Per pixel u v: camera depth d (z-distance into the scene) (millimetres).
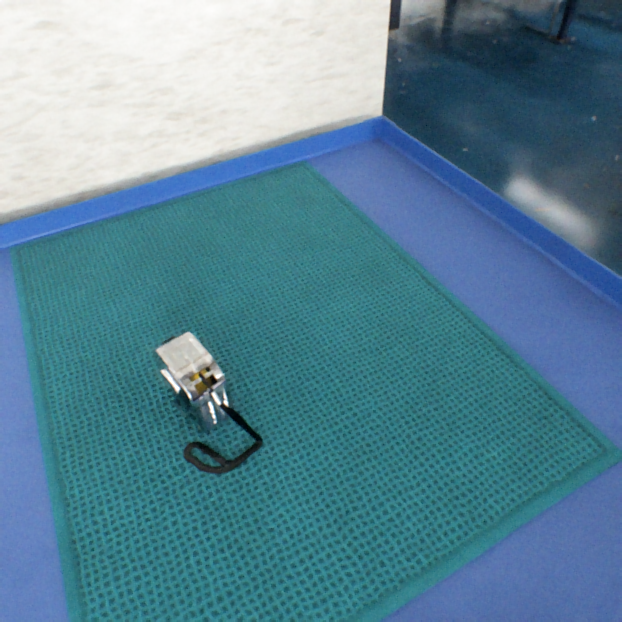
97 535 349
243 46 623
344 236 579
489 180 2098
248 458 387
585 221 1882
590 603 315
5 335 489
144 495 369
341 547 339
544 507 354
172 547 342
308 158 712
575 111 2522
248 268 544
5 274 553
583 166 2155
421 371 441
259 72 654
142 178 666
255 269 543
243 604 317
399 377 437
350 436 398
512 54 3089
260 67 650
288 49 653
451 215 607
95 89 574
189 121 649
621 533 344
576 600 316
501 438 393
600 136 2335
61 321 496
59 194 627
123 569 333
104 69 565
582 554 335
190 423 410
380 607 314
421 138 2370
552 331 473
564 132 2372
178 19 570
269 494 367
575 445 387
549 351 456
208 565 334
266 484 372
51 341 478
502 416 407
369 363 449
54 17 515
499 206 587
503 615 311
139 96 601
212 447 395
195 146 674
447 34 3377
